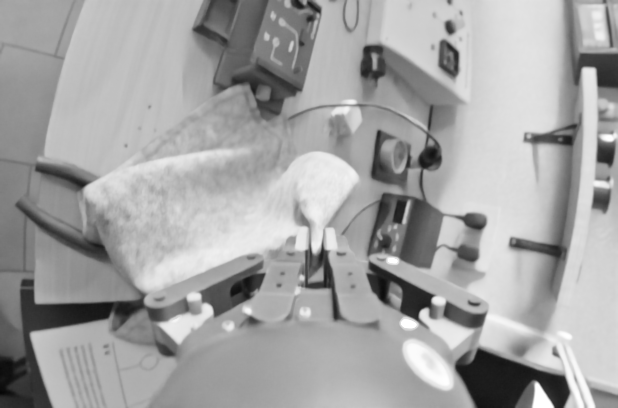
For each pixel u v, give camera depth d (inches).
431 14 18.42
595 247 15.68
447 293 3.87
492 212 21.62
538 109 19.45
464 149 24.14
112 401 11.29
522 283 19.52
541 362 17.22
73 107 7.45
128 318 11.41
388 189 21.64
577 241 12.70
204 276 4.61
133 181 7.79
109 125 8.36
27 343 8.64
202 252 9.58
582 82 12.80
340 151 16.81
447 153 25.29
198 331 3.31
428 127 25.48
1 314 25.96
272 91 11.29
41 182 7.14
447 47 19.50
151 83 9.06
